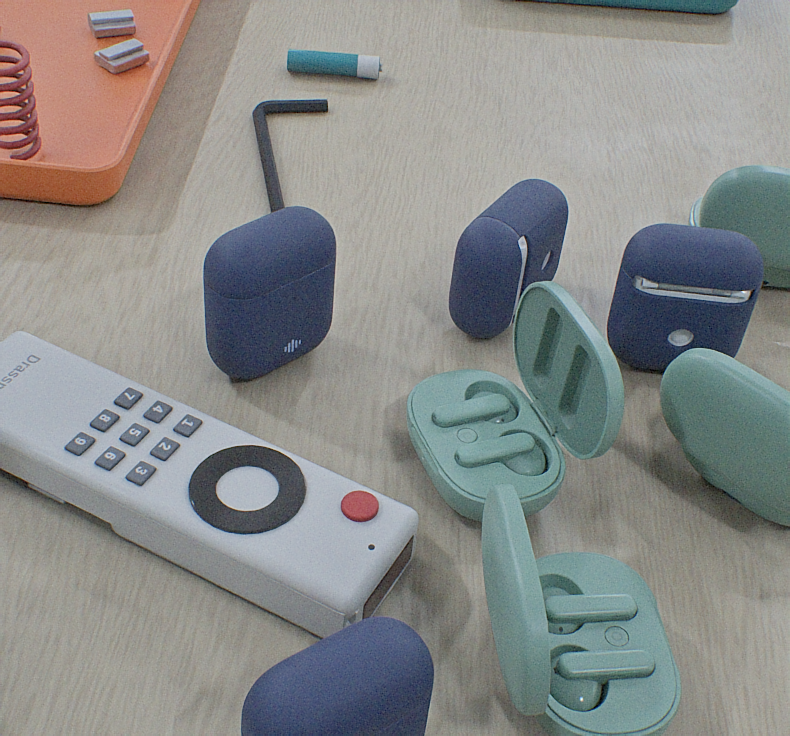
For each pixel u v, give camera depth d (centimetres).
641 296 41.7
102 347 43.2
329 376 43.0
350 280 47.1
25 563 36.1
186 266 46.9
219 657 34.3
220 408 41.5
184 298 45.5
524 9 65.0
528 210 43.2
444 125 55.9
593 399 36.7
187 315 44.8
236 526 34.8
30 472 37.1
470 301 43.1
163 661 34.0
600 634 33.5
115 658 34.0
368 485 39.4
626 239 50.4
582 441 37.7
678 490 40.3
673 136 56.7
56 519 37.4
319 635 34.7
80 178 47.6
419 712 28.9
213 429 37.7
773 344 46.2
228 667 34.1
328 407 41.9
